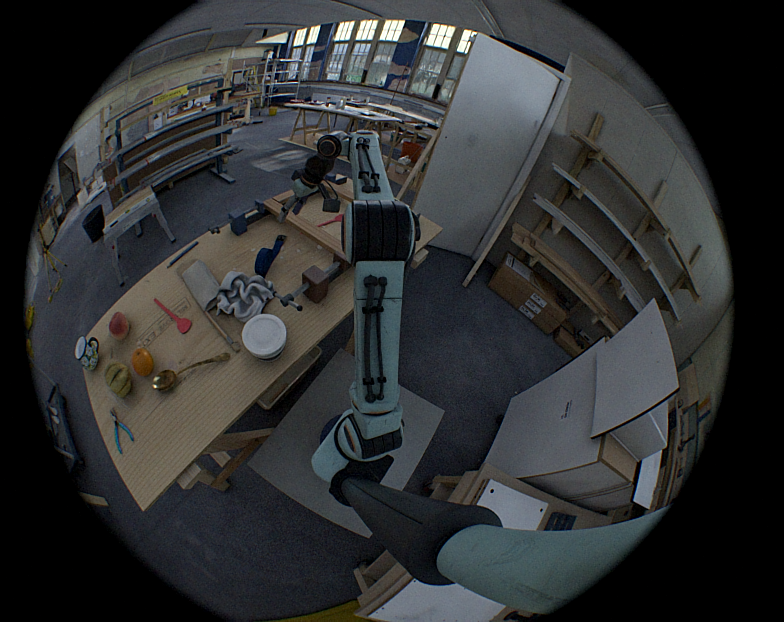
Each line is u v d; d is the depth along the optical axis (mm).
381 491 169
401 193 1965
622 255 1231
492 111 1126
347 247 220
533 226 1764
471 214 1862
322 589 464
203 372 442
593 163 1048
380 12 1680
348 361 722
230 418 405
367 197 235
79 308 797
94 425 462
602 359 595
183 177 2255
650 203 658
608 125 714
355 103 3792
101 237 1300
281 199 797
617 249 1271
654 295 1091
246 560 477
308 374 1250
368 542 737
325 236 713
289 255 715
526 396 1081
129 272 1238
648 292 1145
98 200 1664
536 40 967
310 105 2792
